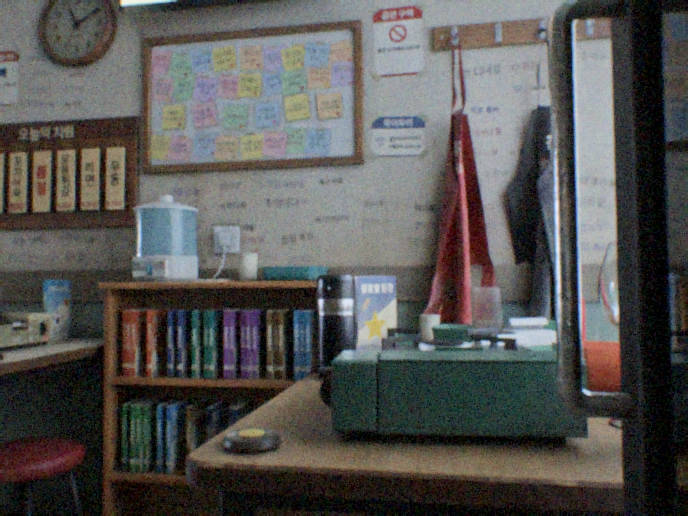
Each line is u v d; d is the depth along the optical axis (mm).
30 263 1994
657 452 355
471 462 590
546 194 1612
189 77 1904
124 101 1955
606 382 942
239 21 1893
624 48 378
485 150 1740
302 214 1831
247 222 1862
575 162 386
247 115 1866
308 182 1832
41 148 1987
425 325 1651
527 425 639
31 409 1972
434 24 1781
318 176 1827
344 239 1805
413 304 1760
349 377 662
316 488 575
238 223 1867
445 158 1760
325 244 1815
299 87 1837
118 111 1957
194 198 1897
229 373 1652
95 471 1922
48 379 1965
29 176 1991
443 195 1692
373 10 1815
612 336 1658
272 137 1846
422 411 651
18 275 1986
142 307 1875
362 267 1779
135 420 1696
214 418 1675
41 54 2017
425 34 1785
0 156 1989
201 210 1891
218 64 1888
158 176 1923
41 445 1649
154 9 1833
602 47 1692
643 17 366
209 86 1890
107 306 1702
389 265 1777
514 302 1708
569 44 387
